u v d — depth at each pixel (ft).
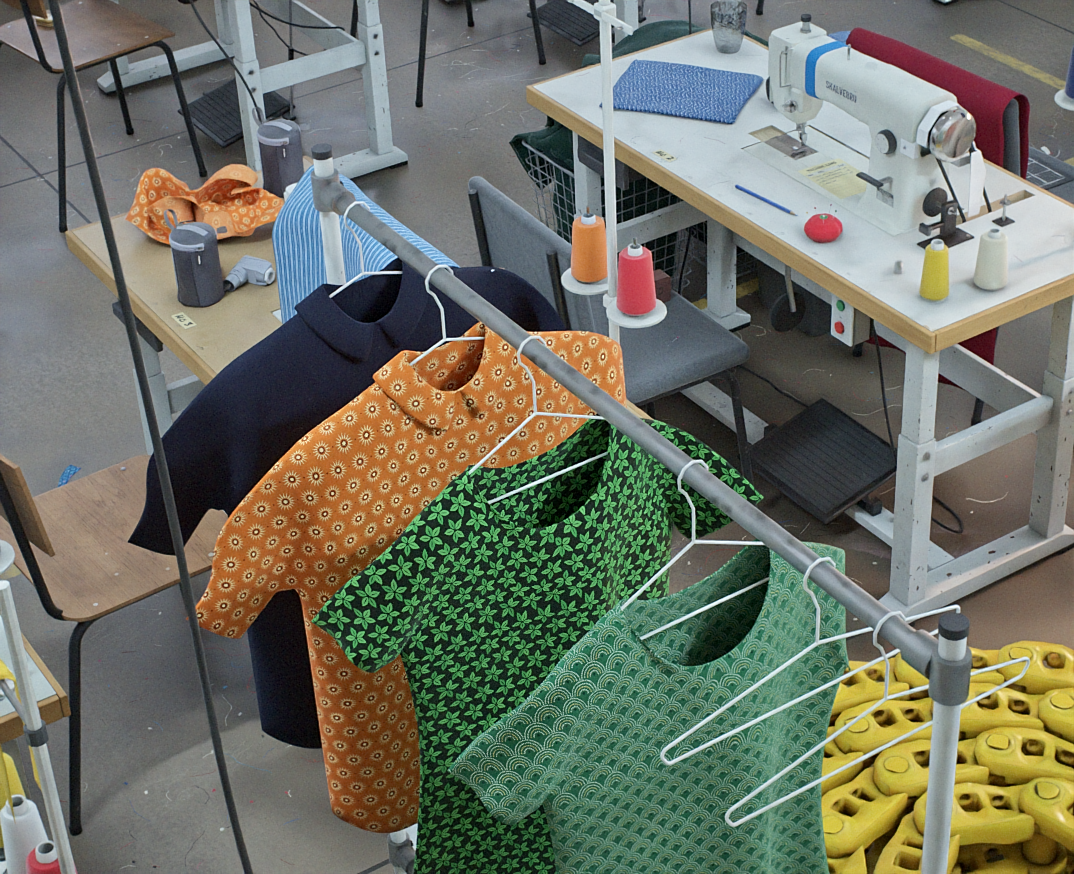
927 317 12.713
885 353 17.000
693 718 7.931
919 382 13.149
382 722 9.545
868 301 12.949
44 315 18.107
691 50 16.067
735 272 17.099
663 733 7.916
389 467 8.954
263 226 14.047
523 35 22.539
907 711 12.711
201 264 13.018
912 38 22.023
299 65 19.126
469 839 9.314
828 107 15.146
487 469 8.485
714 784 8.141
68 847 6.992
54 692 10.219
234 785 13.195
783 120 15.005
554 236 13.410
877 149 13.575
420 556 8.348
